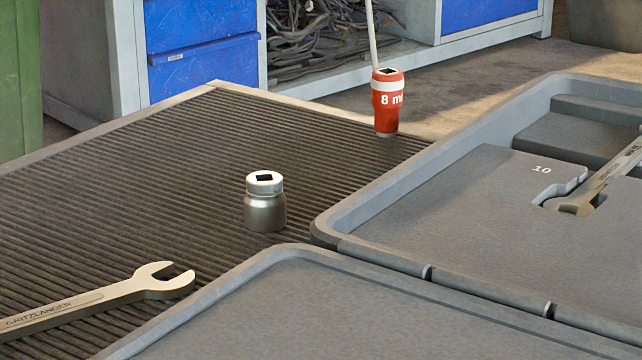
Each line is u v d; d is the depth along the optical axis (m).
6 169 0.714
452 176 0.636
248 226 0.631
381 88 0.744
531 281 0.522
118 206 0.662
